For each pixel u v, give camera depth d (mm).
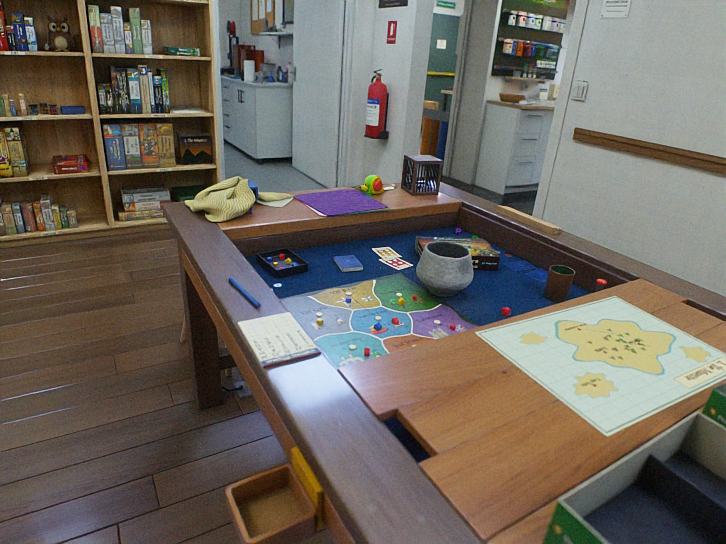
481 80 4819
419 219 1658
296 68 4902
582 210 2533
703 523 518
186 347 2076
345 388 719
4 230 2866
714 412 667
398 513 525
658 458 561
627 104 2225
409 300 1194
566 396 735
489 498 552
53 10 2819
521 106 4493
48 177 2858
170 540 1252
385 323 1083
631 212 2297
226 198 1395
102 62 3062
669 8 1986
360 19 3857
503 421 676
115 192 3417
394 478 569
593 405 718
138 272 2713
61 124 3081
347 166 4369
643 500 555
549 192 2700
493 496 555
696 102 1962
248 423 1682
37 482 1379
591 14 2301
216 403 1746
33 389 1751
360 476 569
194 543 1250
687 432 619
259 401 867
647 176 2200
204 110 3344
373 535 498
